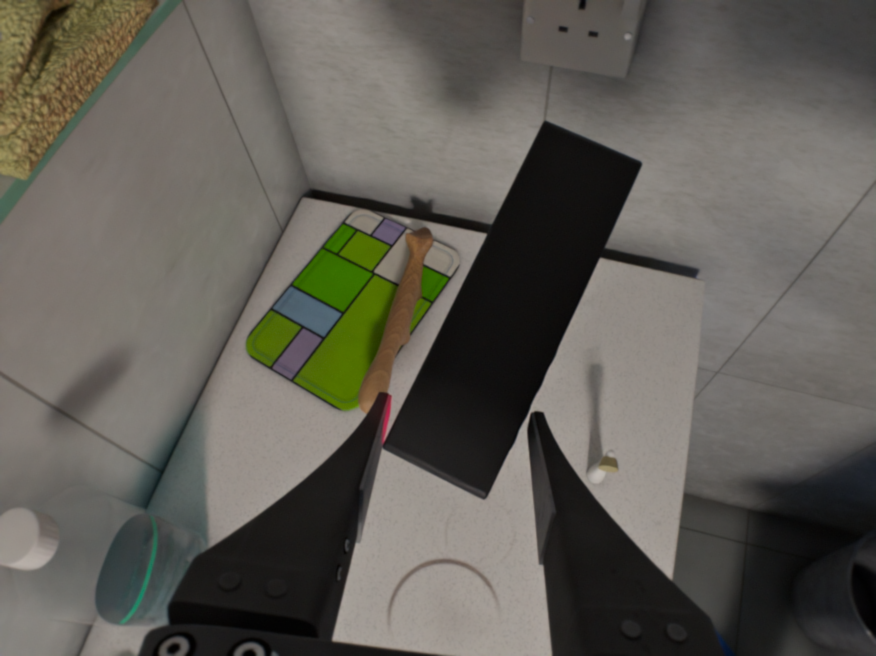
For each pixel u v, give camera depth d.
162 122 0.445
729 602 1.227
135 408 0.496
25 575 0.404
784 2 0.381
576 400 0.571
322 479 0.152
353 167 0.675
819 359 0.735
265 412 0.578
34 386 0.382
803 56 0.410
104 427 0.462
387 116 0.590
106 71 0.219
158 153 0.450
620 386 0.576
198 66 0.469
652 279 0.633
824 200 0.518
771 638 1.187
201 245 0.537
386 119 0.594
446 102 0.553
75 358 0.415
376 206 0.728
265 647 0.096
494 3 0.450
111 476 0.482
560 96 0.511
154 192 0.457
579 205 0.198
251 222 0.614
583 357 0.593
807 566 1.227
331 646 0.099
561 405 0.570
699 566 1.266
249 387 0.592
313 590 0.116
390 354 0.554
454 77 0.525
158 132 0.444
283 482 0.544
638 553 0.138
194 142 0.490
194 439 0.567
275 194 0.650
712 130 0.493
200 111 0.487
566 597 0.129
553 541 0.150
